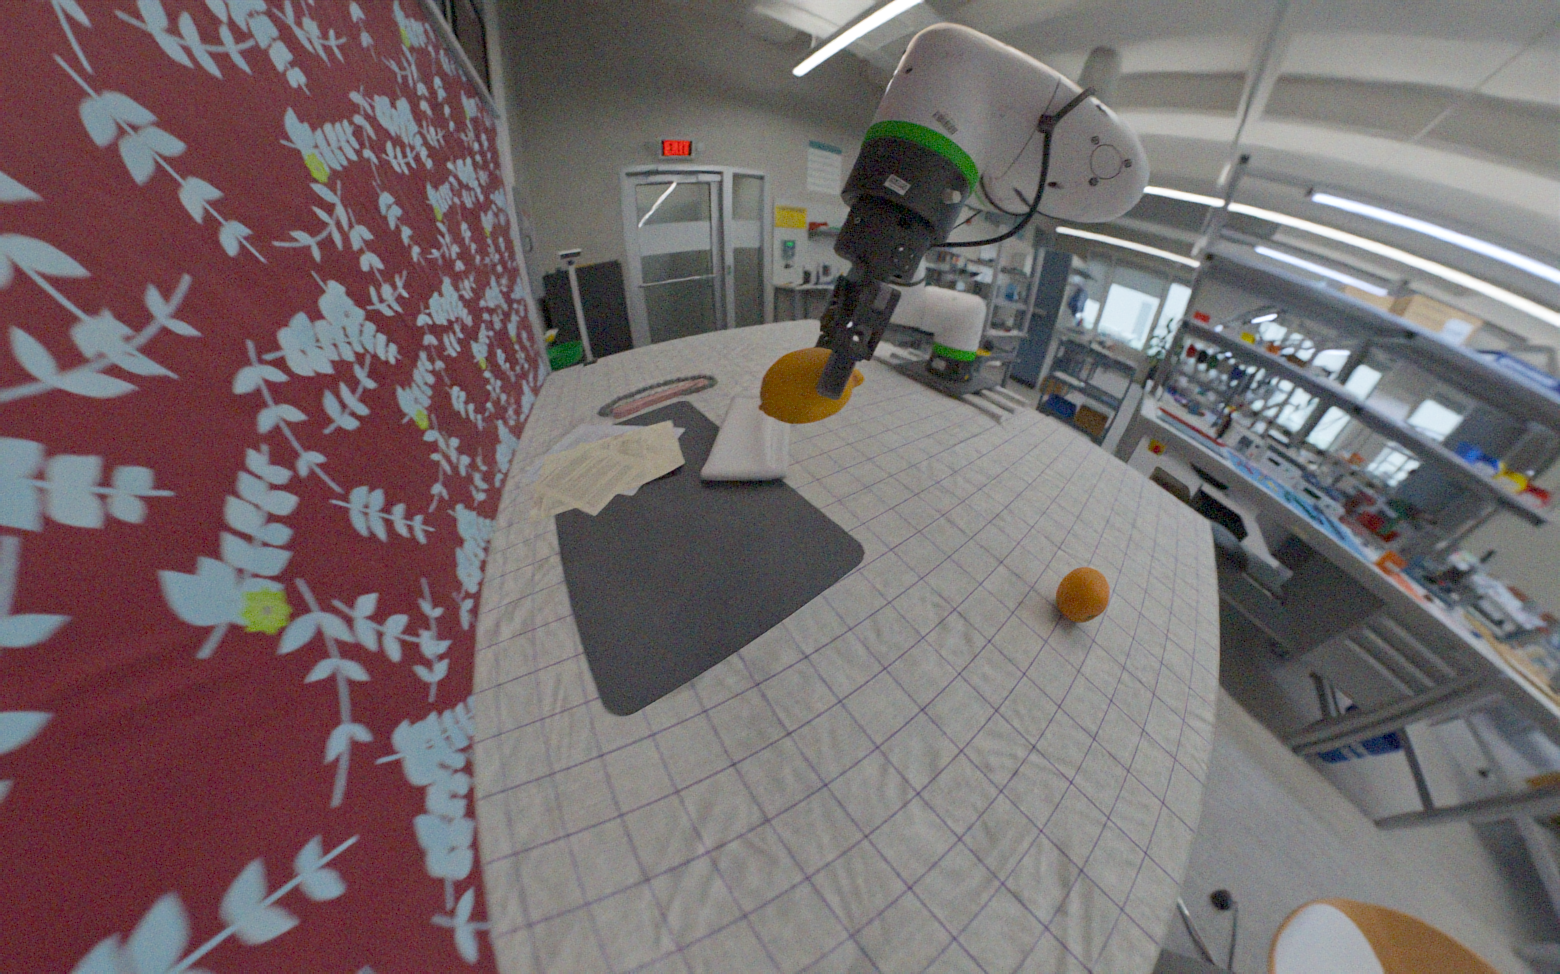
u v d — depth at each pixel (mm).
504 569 313
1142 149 97
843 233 212
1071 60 1115
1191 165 1457
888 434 633
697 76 1404
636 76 1188
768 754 209
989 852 132
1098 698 221
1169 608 291
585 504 427
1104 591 262
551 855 103
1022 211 328
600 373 921
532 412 698
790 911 106
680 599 324
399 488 175
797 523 428
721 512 437
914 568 378
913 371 886
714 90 1556
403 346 194
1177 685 204
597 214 1787
